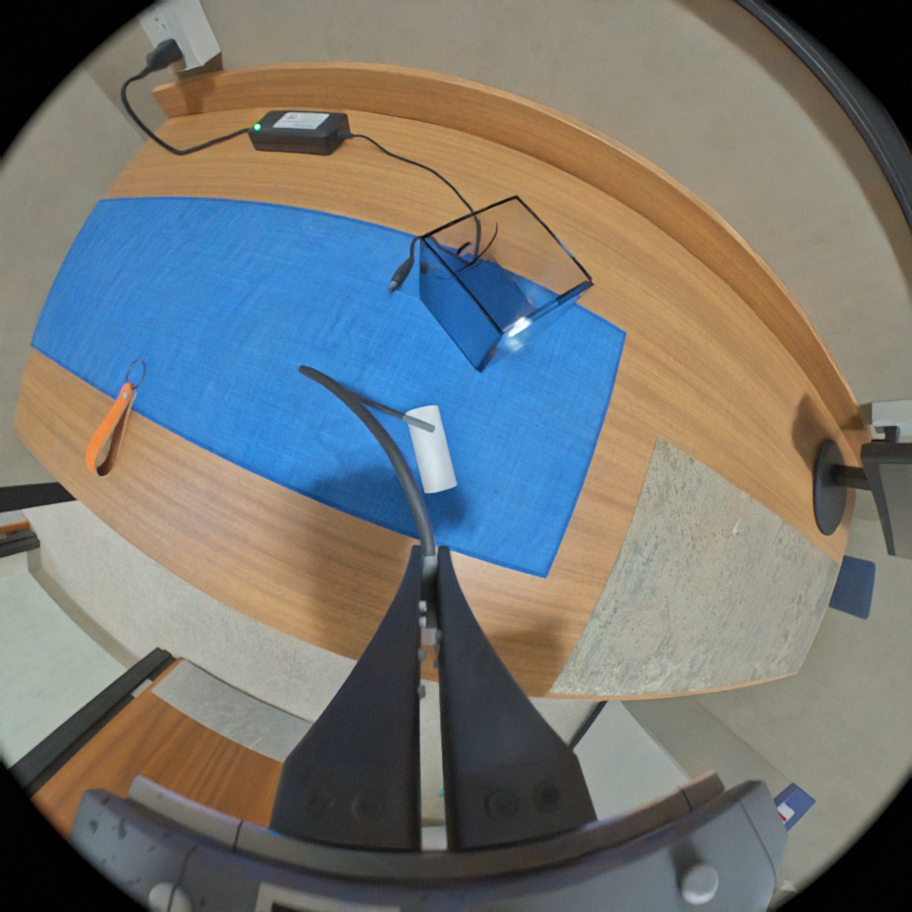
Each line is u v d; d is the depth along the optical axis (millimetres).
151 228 173
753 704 696
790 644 322
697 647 271
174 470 194
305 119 167
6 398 154
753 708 685
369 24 98
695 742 665
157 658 758
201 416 196
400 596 70
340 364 212
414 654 54
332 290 209
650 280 249
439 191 219
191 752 491
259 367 203
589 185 239
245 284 197
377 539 220
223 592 202
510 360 229
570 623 244
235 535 204
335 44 118
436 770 1011
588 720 1099
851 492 350
